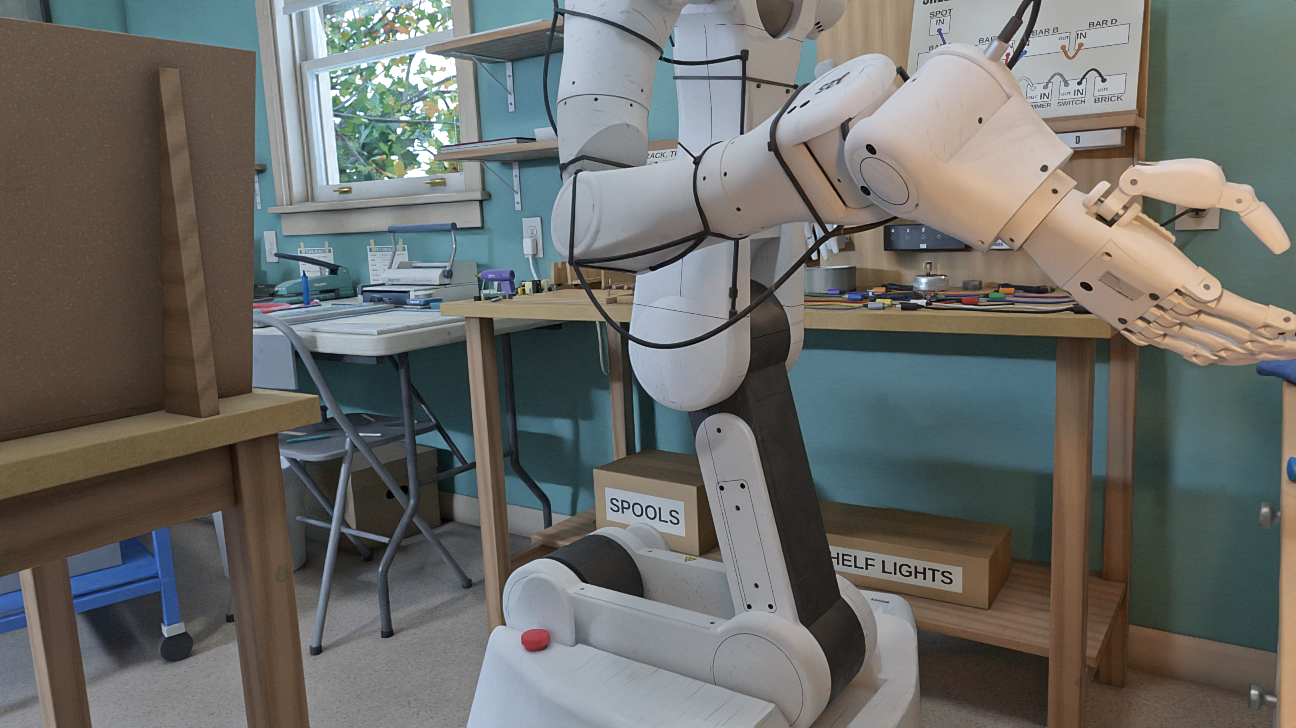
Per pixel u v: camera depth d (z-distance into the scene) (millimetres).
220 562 2711
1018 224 554
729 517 1138
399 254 2969
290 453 2131
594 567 1342
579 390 2615
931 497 2061
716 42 1037
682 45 1064
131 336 819
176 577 2607
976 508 2006
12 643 2222
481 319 1951
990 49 559
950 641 2012
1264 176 1619
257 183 3356
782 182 671
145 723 1824
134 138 778
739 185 701
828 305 1534
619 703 1100
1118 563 1757
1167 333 557
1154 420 1778
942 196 555
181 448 792
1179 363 1739
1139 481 1810
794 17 1115
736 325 1065
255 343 2049
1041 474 1916
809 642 1094
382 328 1955
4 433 754
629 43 870
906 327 1370
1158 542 1807
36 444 738
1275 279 1632
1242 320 512
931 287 1475
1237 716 1674
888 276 1840
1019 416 1923
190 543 2893
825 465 2202
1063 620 1342
